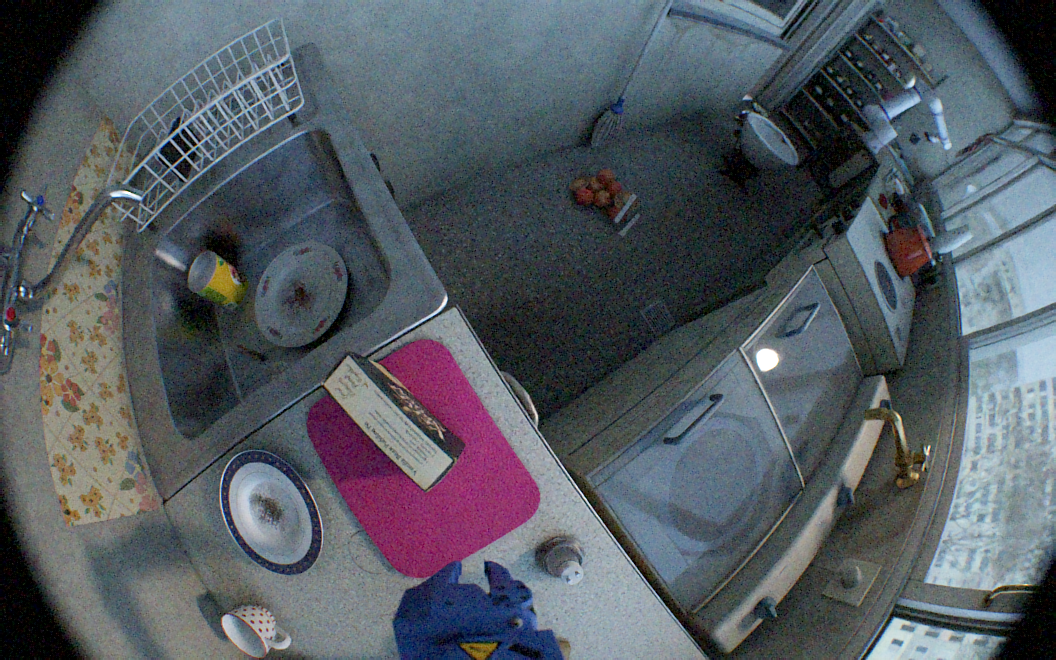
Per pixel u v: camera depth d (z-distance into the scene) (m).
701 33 0.924
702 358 0.543
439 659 0.076
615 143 1.547
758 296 0.670
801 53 1.410
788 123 2.245
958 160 0.748
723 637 0.285
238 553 0.207
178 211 0.275
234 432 0.243
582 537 0.288
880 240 0.605
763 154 1.308
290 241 0.466
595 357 1.246
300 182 0.414
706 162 1.671
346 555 0.241
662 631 0.271
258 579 0.205
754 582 0.329
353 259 0.482
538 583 0.269
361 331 0.297
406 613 0.103
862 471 0.394
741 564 0.376
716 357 0.488
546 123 1.224
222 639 0.135
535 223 1.333
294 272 0.451
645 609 0.276
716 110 1.788
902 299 0.572
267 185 0.367
